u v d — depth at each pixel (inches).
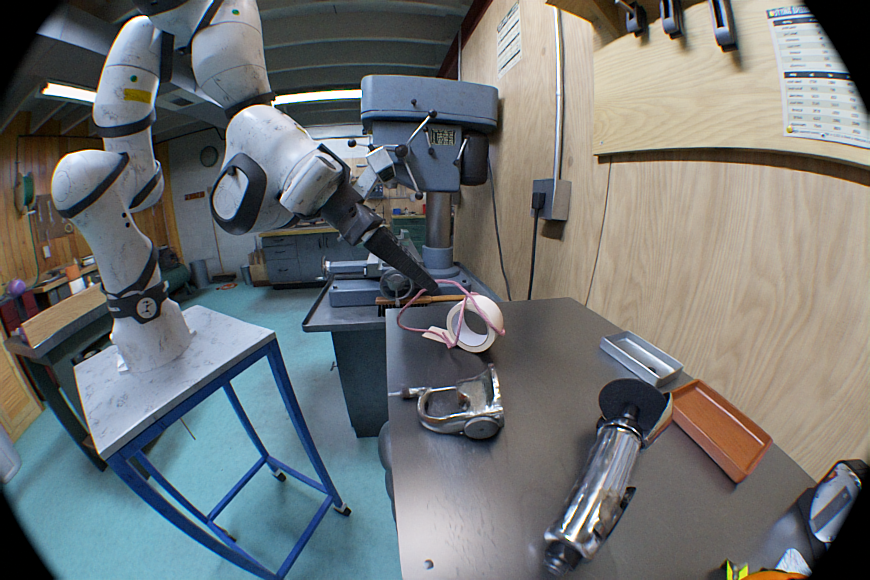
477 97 31.30
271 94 11.21
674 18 6.04
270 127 9.39
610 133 15.54
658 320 14.17
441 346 15.79
